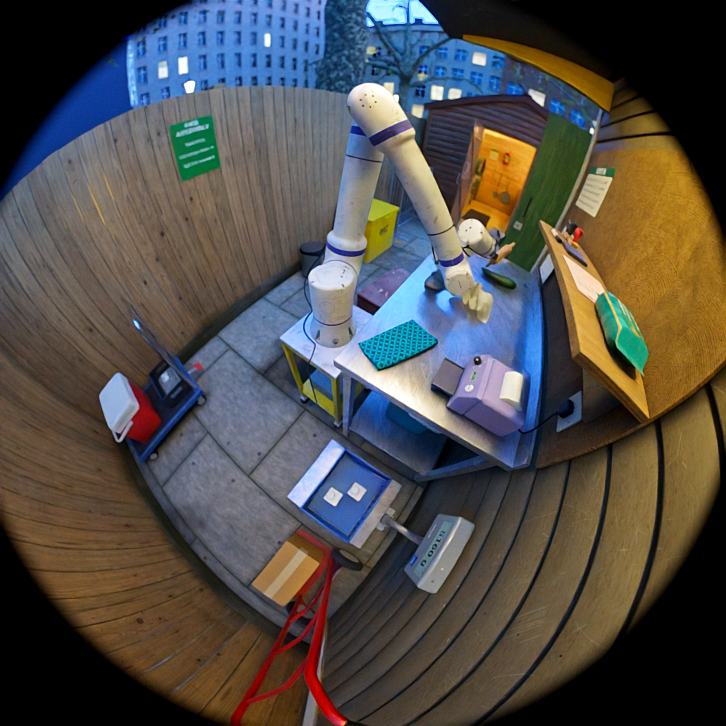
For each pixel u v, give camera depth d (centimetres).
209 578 69.2
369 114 29.6
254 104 78.4
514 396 42.6
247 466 121.2
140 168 55.9
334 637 47.7
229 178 109.2
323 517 100.7
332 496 91.5
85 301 64.8
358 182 54.4
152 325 118.2
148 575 38.5
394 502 114.0
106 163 35.8
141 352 117.2
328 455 122.3
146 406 105.1
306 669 12.2
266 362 165.7
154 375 125.0
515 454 47.5
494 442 49.8
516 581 21.2
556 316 61.9
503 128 169.5
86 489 43.5
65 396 62.9
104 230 58.2
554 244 41.4
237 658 24.6
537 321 74.2
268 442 131.5
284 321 190.5
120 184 51.4
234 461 121.9
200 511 99.4
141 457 97.7
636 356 15.3
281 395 151.0
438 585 32.9
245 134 93.0
